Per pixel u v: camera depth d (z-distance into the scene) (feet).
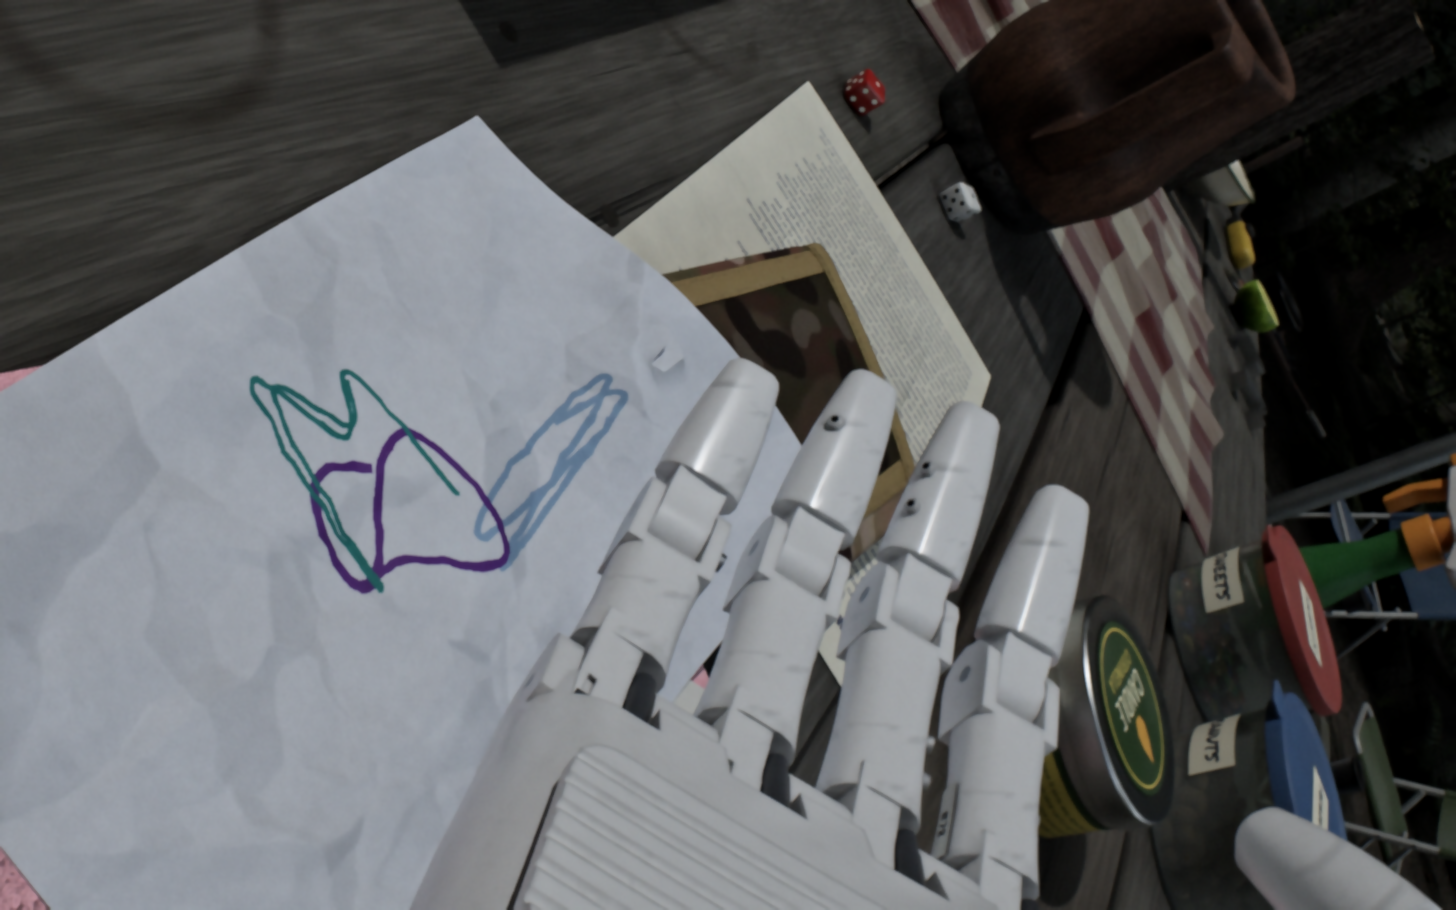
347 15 0.951
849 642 0.482
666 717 0.373
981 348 1.541
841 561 0.491
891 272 1.434
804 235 1.309
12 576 0.536
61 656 0.532
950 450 0.533
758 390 0.531
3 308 0.621
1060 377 1.796
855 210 1.449
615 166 1.108
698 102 1.296
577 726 0.339
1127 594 1.528
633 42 1.262
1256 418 2.762
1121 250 2.293
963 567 0.498
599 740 0.329
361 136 0.888
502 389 0.823
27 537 0.552
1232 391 2.771
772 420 0.883
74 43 0.747
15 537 0.548
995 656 0.465
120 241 0.696
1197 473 2.118
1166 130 1.598
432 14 1.032
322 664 0.620
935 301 1.493
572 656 0.400
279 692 0.594
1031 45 1.743
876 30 1.909
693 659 0.787
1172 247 3.030
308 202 0.817
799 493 0.511
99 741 0.521
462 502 0.749
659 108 1.226
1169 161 1.644
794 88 1.514
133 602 0.571
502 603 0.727
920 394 1.323
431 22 1.025
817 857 0.313
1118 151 1.643
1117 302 2.230
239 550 0.627
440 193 0.903
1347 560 1.744
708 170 1.226
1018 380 1.589
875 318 1.334
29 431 0.581
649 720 0.383
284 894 0.532
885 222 1.501
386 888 0.568
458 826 0.307
